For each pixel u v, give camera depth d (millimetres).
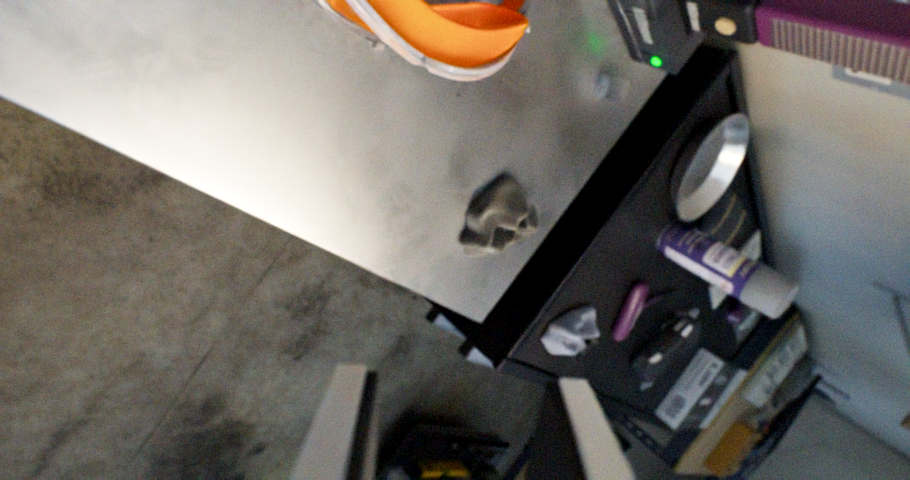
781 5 362
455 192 439
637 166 619
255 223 1291
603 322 765
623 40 477
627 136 640
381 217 402
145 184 1088
